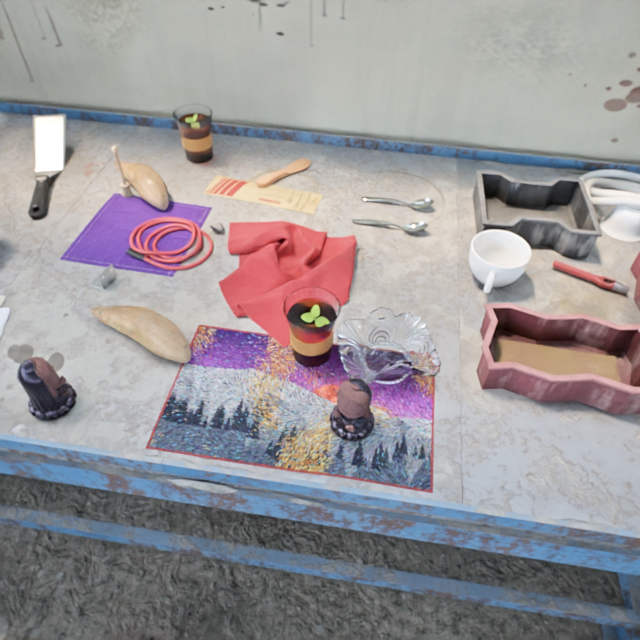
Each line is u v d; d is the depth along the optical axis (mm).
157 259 1013
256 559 1270
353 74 1242
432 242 1077
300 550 1453
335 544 1466
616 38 1109
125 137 1320
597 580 1420
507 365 789
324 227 1101
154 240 1048
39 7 1238
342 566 1264
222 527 1489
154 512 1513
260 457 750
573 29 1108
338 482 729
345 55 1214
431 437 778
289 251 1036
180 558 1431
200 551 1284
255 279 980
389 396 824
